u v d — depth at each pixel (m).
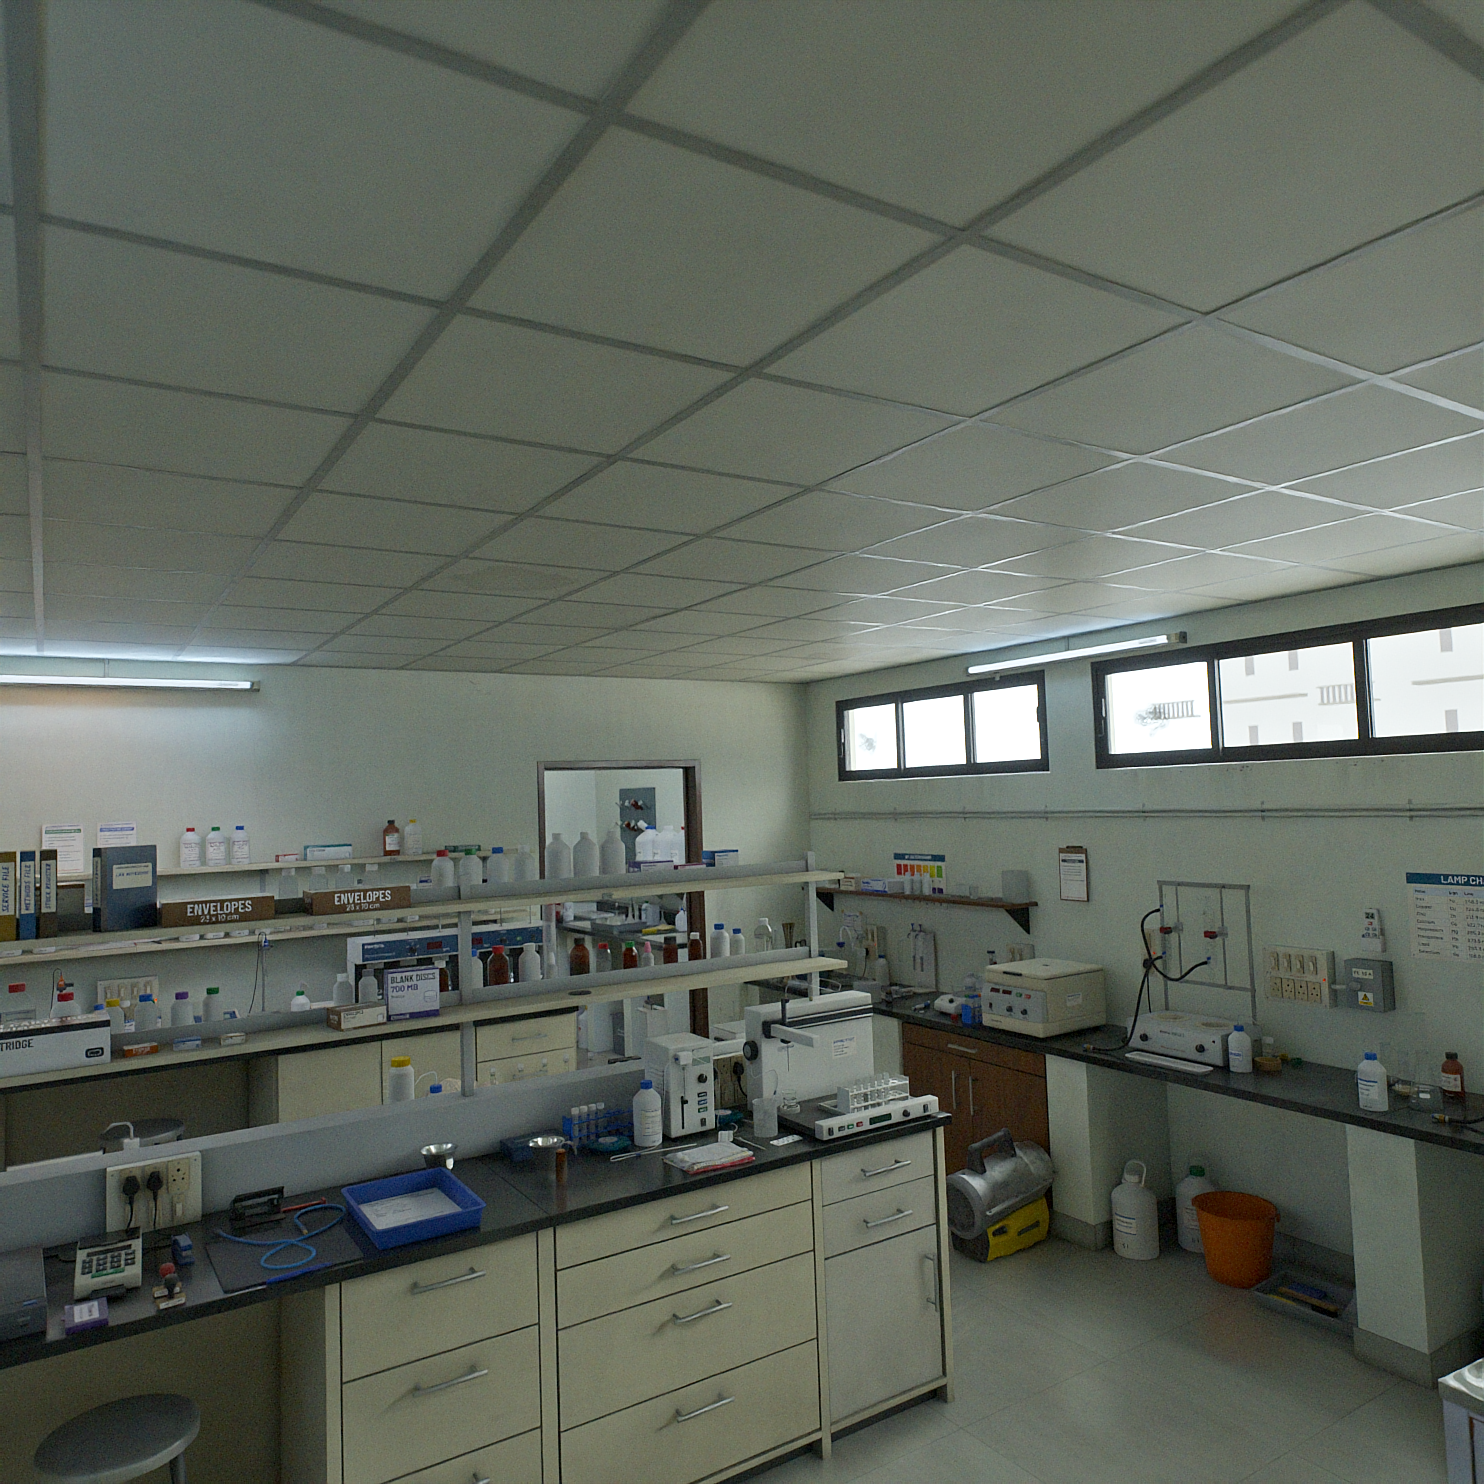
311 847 5.051
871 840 6.290
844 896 6.501
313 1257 2.400
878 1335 3.163
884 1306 3.182
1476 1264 3.470
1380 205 1.338
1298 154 1.223
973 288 1.523
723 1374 2.869
